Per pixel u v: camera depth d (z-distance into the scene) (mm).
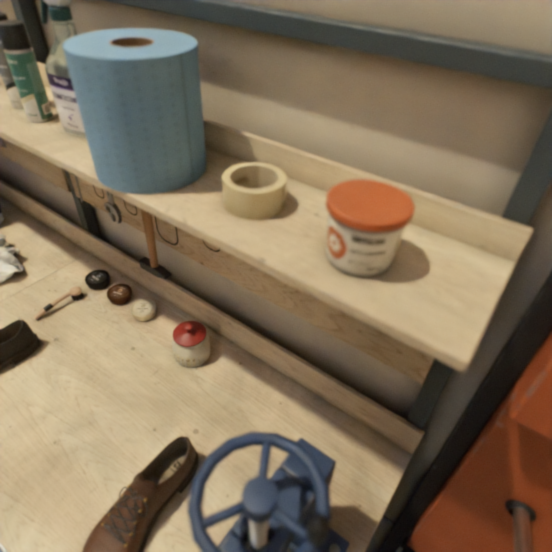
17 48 808
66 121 837
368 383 1007
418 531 991
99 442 955
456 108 579
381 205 515
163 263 1309
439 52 520
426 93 593
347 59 635
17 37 799
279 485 620
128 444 953
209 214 652
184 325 1081
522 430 649
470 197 631
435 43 518
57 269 1401
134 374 1096
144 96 593
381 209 508
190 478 885
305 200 694
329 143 729
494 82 537
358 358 981
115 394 1050
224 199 655
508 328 706
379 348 848
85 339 1179
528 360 622
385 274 556
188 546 805
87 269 1406
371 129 670
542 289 557
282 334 1118
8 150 1452
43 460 920
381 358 859
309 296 894
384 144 669
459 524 877
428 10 540
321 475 503
